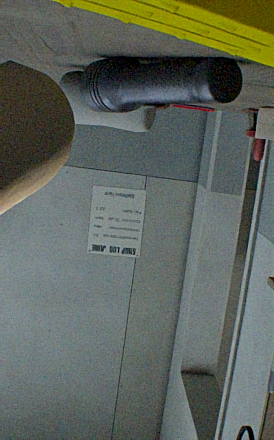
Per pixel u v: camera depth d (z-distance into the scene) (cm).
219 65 42.1
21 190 7.6
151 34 36.1
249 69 48.4
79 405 375.1
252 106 115.3
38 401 373.9
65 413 375.5
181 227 361.4
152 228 360.9
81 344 369.5
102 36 40.1
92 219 358.8
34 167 7.6
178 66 45.1
